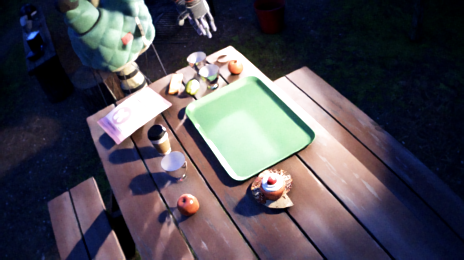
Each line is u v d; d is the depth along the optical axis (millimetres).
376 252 966
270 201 1103
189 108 1426
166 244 1075
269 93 1426
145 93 1478
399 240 976
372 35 2876
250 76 1488
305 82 1942
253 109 1391
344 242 1002
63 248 1474
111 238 1483
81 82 2326
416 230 986
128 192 1221
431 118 2221
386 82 2487
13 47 3934
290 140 1268
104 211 1580
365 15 3088
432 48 2686
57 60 2753
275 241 1036
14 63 3613
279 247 1022
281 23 3005
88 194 1655
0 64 3720
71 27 1495
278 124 1324
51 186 2297
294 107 1371
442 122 2187
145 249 1072
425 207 1372
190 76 1584
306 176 1166
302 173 1175
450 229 1289
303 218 1071
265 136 1296
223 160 1250
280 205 1089
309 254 995
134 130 1368
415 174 1479
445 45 2693
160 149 1270
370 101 2390
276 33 3052
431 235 966
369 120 1709
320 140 1252
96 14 1525
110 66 1673
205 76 1499
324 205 1089
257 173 1179
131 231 1119
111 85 2352
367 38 2854
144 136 1385
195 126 1343
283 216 1085
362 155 1584
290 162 1210
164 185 1220
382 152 1579
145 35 1753
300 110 1357
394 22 2971
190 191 1190
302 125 1293
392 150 1577
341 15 3127
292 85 1940
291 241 1029
